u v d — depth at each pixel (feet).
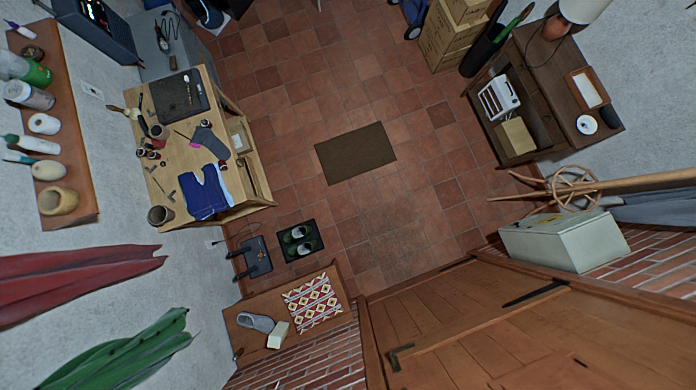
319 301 5.238
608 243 3.944
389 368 3.400
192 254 5.270
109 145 4.210
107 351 2.747
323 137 7.569
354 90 7.808
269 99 7.758
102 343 2.946
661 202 3.728
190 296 4.766
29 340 2.434
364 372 3.526
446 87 7.822
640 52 4.220
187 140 4.820
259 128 7.611
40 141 2.810
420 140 7.555
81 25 4.263
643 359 2.252
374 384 3.128
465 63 7.441
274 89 7.811
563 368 2.413
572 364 2.419
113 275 3.065
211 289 5.463
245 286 6.877
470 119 7.659
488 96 6.800
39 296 2.398
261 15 8.216
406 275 6.950
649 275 3.255
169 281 4.400
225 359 5.079
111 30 4.748
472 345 3.293
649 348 2.331
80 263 2.887
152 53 5.780
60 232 3.031
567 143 4.937
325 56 7.987
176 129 4.854
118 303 3.397
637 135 4.666
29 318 2.490
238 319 5.290
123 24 5.198
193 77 4.903
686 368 2.045
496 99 6.559
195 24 8.168
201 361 4.446
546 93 4.913
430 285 5.859
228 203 4.584
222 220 6.692
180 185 4.683
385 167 7.423
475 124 7.633
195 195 4.572
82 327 2.896
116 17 5.039
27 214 2.780
